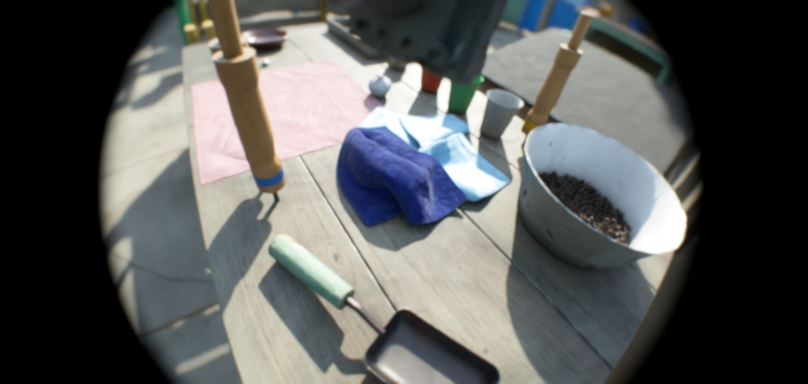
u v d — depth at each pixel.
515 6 4.339
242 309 0.248
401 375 0.223
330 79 0.604
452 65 0.157
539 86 1.049
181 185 1.243
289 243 0.273
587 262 0.305
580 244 0.285
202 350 0.780
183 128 1.554
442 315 0.270
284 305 0.257
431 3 0.133
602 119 0.912
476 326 0.265
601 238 0.256
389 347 0.241
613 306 0.293
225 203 0.333
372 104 0.545
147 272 0.918
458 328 0.262
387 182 0.335
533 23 4.173
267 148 0.270
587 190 0.412
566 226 0.284
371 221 0.337
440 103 0.585
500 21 4.691
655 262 0.345
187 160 1.367
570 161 0.426
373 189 0.371
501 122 0.472
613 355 0.250
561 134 0.402
